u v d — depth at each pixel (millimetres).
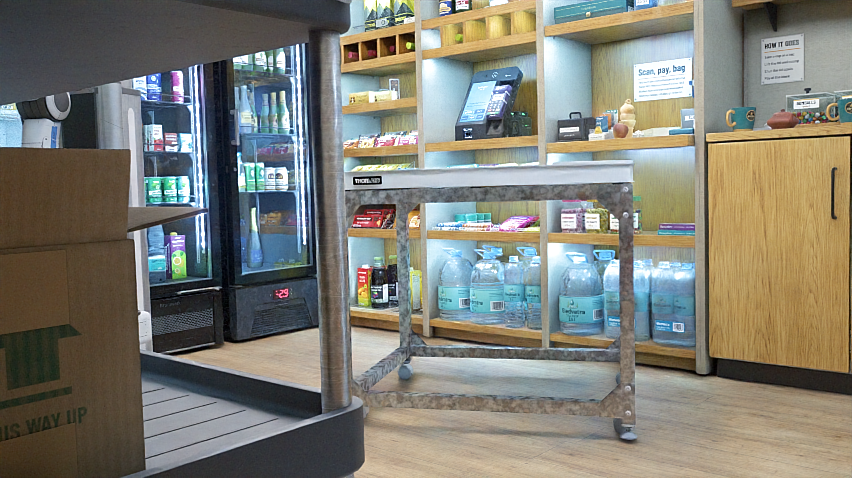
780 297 2742
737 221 2821
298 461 585
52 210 501
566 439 2292
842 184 2593
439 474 2042
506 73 3687
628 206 2198
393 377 3087
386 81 4445
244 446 548
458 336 3761
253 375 747
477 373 3116
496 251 3871
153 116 3966
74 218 514
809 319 2686
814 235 2658
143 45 660
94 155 516
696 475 1988
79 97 2001
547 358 2987
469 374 3103
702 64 2885
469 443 2279
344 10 612
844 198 2592
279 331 4027
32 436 497
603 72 3579
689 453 2148
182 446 618
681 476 1984
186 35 623
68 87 907
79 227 517
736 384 2847
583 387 2862
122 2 509
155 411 721
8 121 3488
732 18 3092
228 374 765
